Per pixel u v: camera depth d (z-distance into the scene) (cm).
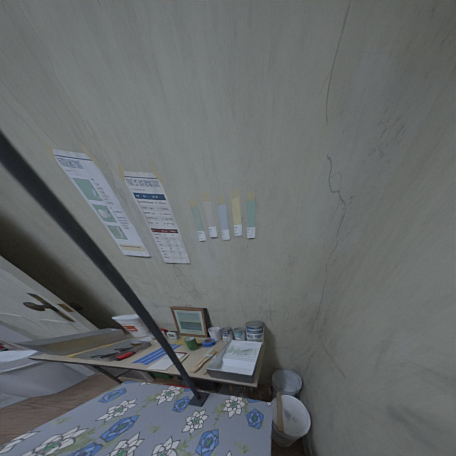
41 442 37.5
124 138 63.5
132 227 79.3
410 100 48.2
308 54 47.6
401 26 45.4
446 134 40.9
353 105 49.0
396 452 33.9
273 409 83.3
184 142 58.7
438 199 36.5
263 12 47.3
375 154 51.6
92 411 43.2
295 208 59.0
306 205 58.1
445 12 44.8
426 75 47.0
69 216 17.0
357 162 52.4
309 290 75.4
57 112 66.6
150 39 53.1
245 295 85.7
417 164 45.3
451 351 27.2
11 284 94.7
